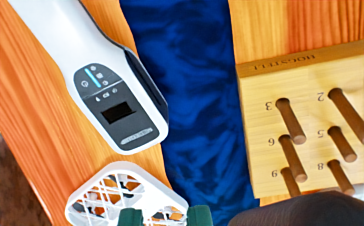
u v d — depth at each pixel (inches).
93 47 13.33
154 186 18.49
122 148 15.82
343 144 15.71
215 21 15.34
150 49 15.89
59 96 16.95
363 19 15.55
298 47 16.08
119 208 19.41
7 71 16.24
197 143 18.62
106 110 14.88
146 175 18.53
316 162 17.75
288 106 15.32
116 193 19.38
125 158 18.97
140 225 7.01
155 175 19.64
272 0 14.98
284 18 15.38
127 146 15.77
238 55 16.17
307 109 16.16
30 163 18.93
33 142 18.25
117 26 15.32
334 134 16.35
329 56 15.37
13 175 31.68
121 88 14.29
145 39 15.65
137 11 15.02
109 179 19.68
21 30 15.31
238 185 20.21
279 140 16.90
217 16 15.23
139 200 18.55
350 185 16.37
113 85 14.20
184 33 15.56
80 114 17.49
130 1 14.81
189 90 17.00
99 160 18.98
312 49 16.15
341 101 14.93
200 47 15.91
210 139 18.51
